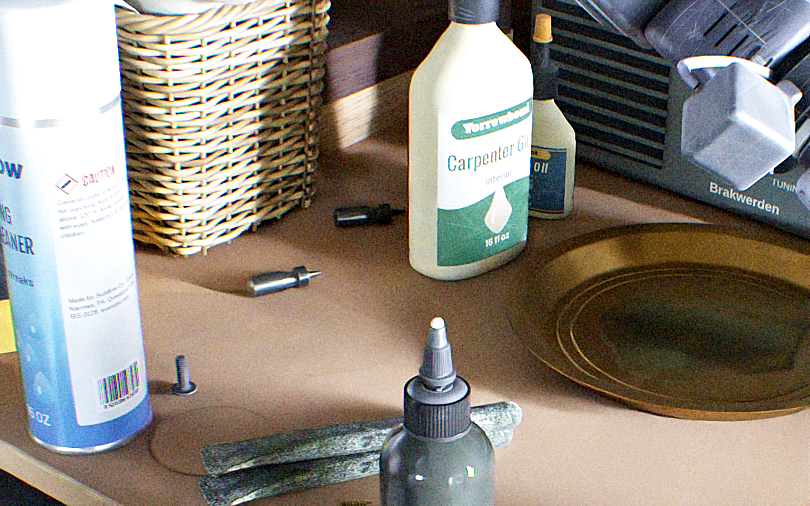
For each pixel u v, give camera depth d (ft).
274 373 2.867
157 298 3.076
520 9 4.390
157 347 2.920
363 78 3.715
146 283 3.125
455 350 2.974
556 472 2.661
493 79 3.013
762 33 1.644
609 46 3.488
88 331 2.497
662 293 3.200
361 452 2.608
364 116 3.759
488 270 3.232
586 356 2.973
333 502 2.550
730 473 2.691
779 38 1.646
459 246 3.149
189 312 3.036
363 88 3.729
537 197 3.433
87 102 2.307
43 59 2.235
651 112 3.500
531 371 2.927
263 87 3.149
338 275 3.196
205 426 2.709
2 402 2.731
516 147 3.137
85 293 2.461
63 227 2.387
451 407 2.114
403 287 3.169
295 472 2.554
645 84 3.484
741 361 2.986
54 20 2.211
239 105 3.109
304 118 3.288
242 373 2.861
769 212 3.445
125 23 2.891
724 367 2.971
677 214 3.530
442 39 3.005
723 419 2.811
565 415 2.810
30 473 2.614
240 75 3.071
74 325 2.481
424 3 3.905
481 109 3.016
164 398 2.775
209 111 3.044
